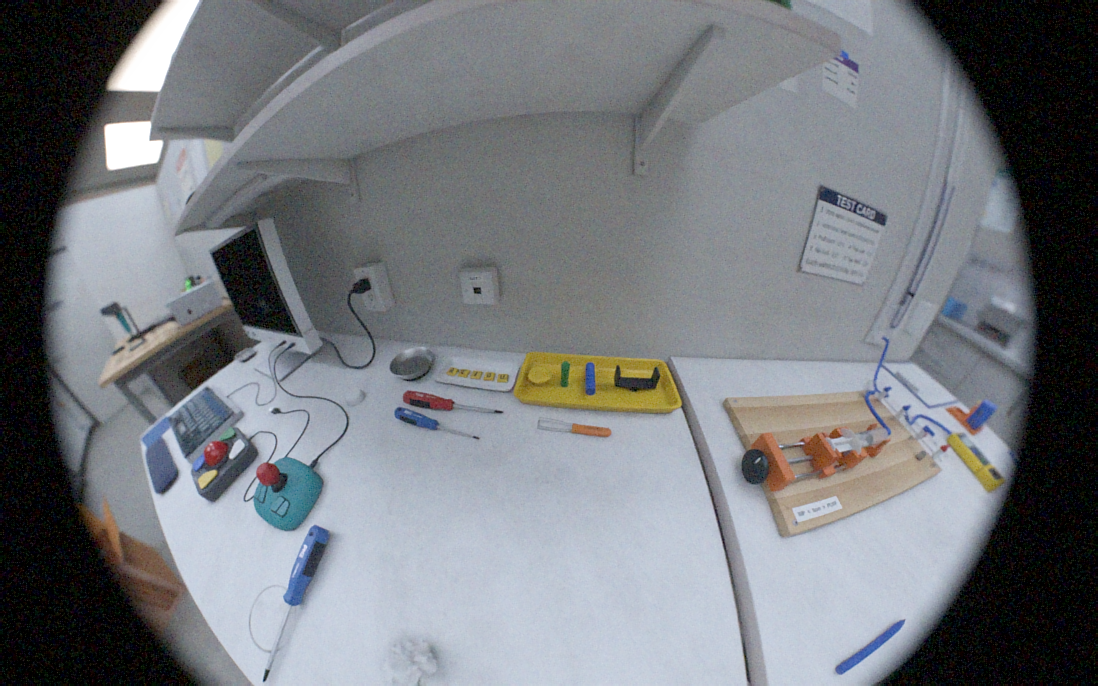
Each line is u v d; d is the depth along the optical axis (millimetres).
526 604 160
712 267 387
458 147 351
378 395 434
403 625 124
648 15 81
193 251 654
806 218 288
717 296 413
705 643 97
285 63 209
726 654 81
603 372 492
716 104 187
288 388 423
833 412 269
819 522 139
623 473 298
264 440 287
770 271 360
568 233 408
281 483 207
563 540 224
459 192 395
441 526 233
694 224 356
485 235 433
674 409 393
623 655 107
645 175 324
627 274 428
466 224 426
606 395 434
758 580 126
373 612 128
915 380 257
